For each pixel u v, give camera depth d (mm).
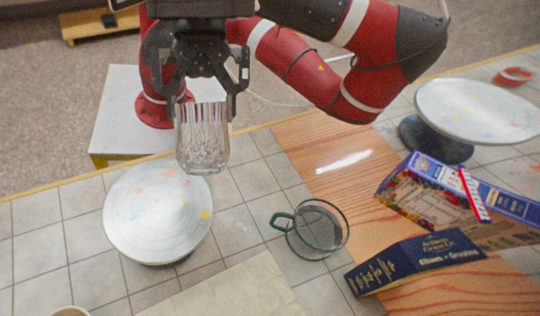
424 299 650
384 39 545
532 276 697
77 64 2315
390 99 622
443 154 832
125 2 699
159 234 573
